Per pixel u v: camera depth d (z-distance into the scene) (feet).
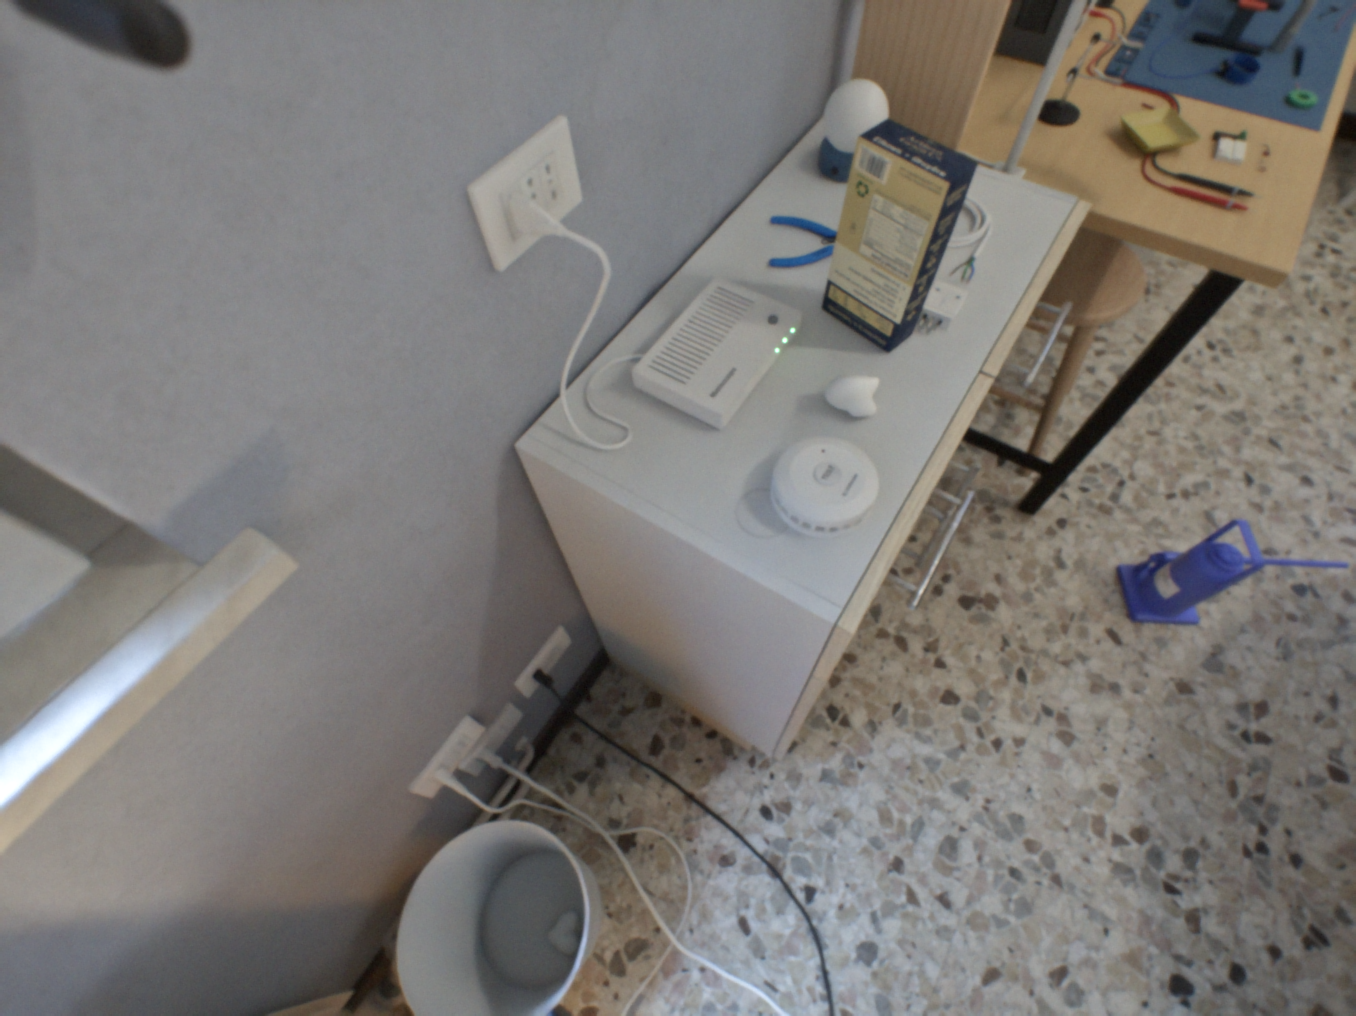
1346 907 3.825
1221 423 5.527
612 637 3.921
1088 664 4.536
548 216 1.767
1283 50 3.756
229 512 1.538
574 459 2.277
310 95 1.267
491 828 3.236
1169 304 6.216
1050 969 3.695
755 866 3.958
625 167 2.189
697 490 2.206
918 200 2.001
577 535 2.724
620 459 2.274
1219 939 3.756
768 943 3.769
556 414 2.376
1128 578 4.781
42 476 1.407
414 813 3.145
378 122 1.404
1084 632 4.648
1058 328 2.904
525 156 1.755
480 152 1.662
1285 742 4.272
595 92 1.909
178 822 1.871
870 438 2.302
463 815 3.696
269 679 1.904
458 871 3.410
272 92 1.211
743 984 3.658
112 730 1.419
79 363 1.155
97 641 1.457
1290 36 3.693
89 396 1.191
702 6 2.144
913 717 4.374
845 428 2.325
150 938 2.000
